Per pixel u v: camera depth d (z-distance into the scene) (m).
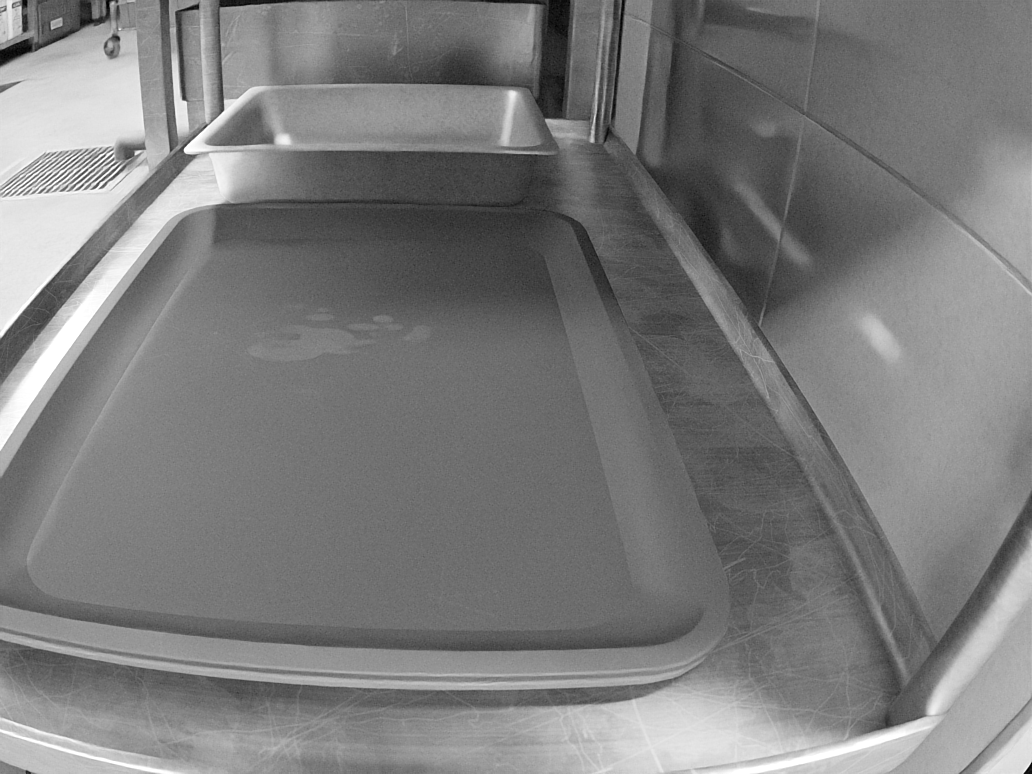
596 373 0.421
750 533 0.332
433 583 0.293
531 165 0.642
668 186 0.767
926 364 0.323
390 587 0.290
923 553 0.313
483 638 0.268
